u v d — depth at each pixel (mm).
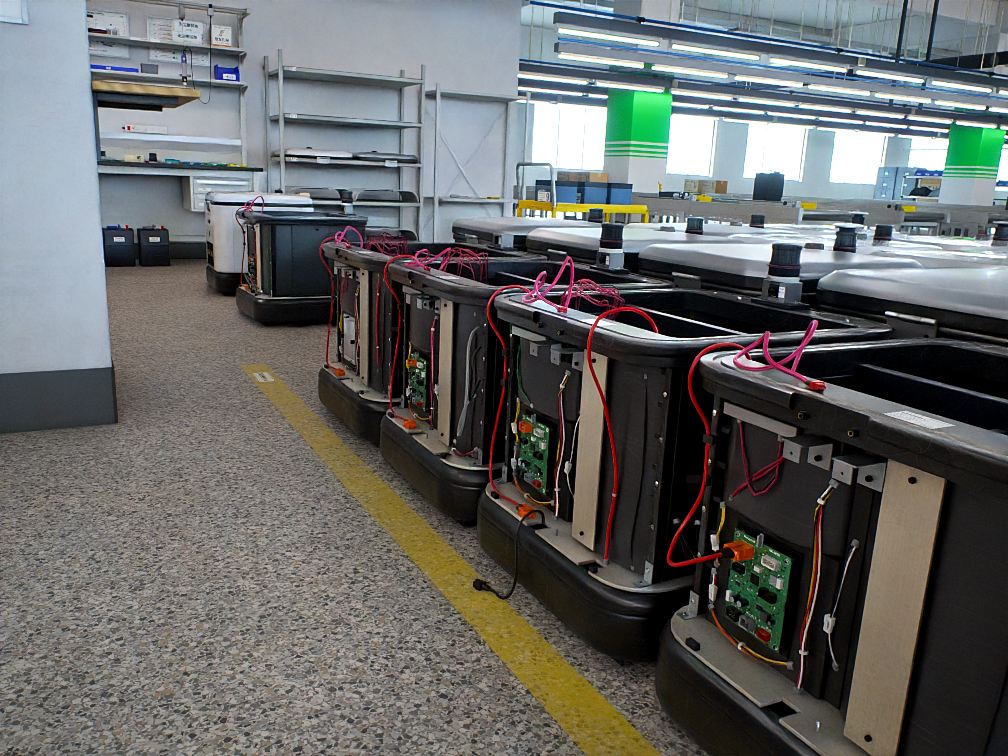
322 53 6903
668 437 1236
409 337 2114
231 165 6243
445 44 7363
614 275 2041
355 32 6985
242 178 6284
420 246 2733
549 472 1547
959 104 13087
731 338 1244
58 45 2168
